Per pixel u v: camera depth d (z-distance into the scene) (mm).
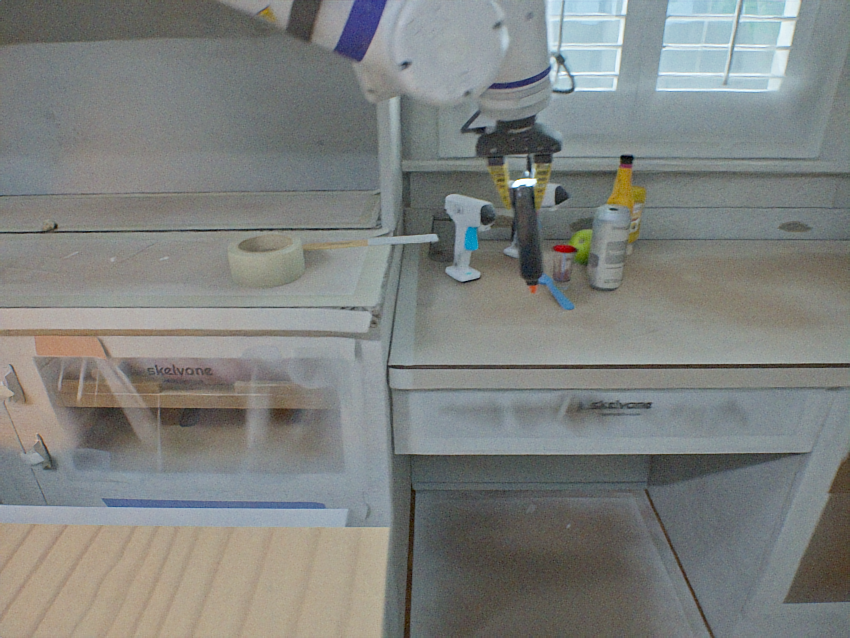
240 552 591
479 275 1111
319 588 551
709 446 924
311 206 1167
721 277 1121
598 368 832
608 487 1662
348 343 781
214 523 631
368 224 1047
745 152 1243
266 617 523
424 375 840
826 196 1283
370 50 477
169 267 867
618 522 1557
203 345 794
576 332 918
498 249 1280
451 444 929
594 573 1408
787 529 1011
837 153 1239
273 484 909
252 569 571
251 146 1263
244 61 1183
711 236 1331
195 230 1039
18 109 1232
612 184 1281
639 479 1665
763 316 963
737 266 1174
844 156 1238
